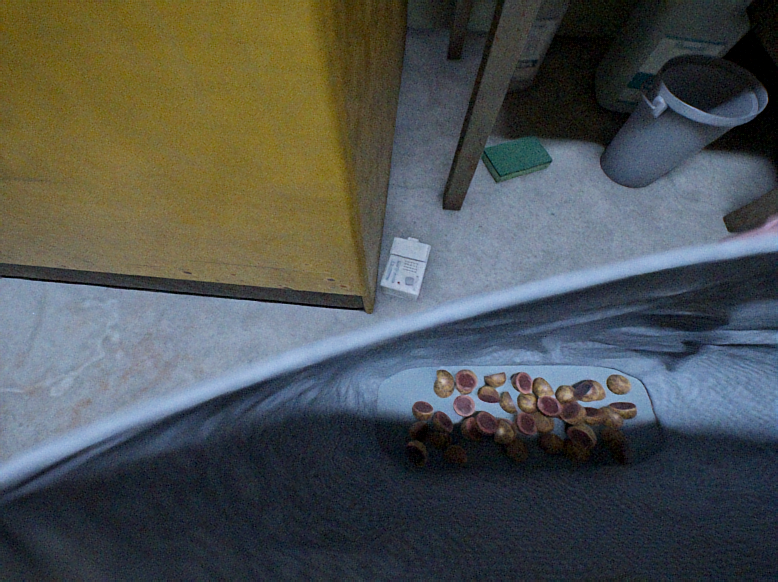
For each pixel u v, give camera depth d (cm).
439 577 12.6
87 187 17.8
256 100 11.3
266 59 9.9
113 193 18.2
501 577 12.9
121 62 10.5
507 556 15.4
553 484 30.8
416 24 69.6
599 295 11.2
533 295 5.4
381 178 33.1
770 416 29.0
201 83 10.9
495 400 36.3
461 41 61.9
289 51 9.6
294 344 41.1
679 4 43.8
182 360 40.3
